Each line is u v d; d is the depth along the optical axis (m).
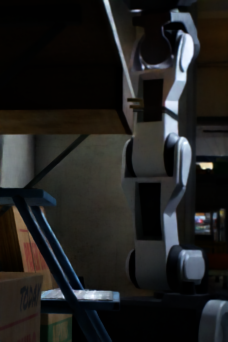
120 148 3.477
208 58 11.213
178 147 2.534
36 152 3.548
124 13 3.487
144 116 2.641
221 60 11.307
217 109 11.717
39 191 1.678
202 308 2.321
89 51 1.785
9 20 1.458
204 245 6.769
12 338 1.109
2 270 2.924
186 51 2.596
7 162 2.973
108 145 3.487
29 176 3.418
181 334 2.292
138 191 2.613
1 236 2.683
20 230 2.733
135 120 2.598
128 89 2.101
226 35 9.960
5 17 1.459
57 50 1.784
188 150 2.579
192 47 2.643
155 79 2.618
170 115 2.580
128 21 3.483
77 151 3.513
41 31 1.627
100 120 2.081
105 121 2.095
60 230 3.519
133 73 2.623
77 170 3.511
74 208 3.510
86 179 3.503
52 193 3.530
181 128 3.428
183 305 2.301
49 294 1.809
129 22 3.482
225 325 2.351
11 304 1.103
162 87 2.607
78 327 2.457
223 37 10.061
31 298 1.231
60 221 3.520
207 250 8.875
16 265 2.659
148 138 2.571
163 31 2.610
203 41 10.292
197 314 2.286
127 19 3.484
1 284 1.041
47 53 1.815
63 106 1.927
